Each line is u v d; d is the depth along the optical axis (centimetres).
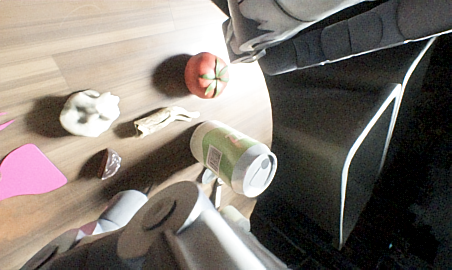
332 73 61.1
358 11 206.2
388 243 241.7
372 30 8.6
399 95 47.5
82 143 20.5
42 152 18.6
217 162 24.4
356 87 57.4
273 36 5.8
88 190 22.3
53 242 5.1
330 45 9.6
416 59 47.6
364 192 74.7
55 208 20.8
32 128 17.6
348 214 72.3
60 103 18.3
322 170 45.0
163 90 24.2
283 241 282.9
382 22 8.5
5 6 14.6
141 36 20.8
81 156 20.8
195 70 22.1
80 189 21.8
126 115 22.4
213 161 25.3
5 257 19.4
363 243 238.2
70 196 21.4
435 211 344.8
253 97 35.0
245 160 21.5
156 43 22.0
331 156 40.8
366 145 62.6
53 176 19.5
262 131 39.9
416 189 305.5
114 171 21.9
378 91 53.5
